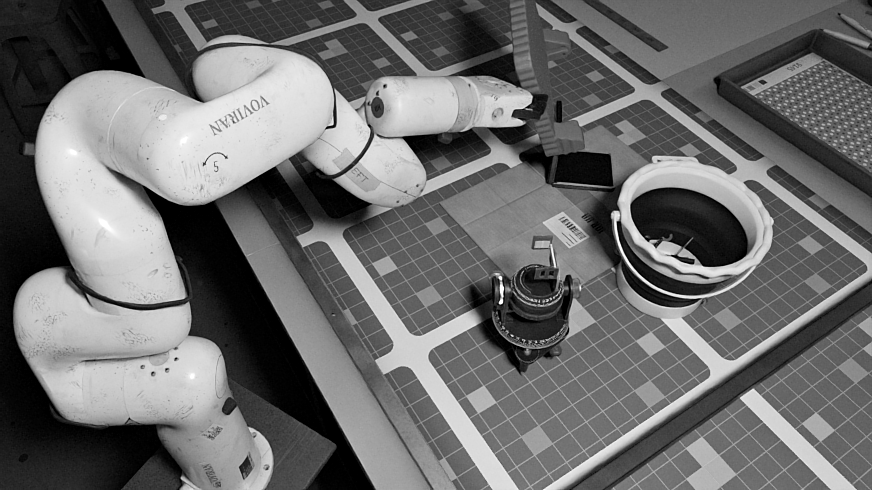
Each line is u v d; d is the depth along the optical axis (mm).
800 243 1194
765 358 940
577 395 989
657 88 1488
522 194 1256
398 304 1091
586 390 995
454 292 1109
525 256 1157
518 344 931
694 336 1061
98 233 553
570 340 1052
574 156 1314
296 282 1116
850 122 1412
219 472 827
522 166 1307
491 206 1234
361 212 1224
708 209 1077
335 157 744
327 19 1647
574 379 1007
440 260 1153
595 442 942
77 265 571
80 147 552
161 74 1487
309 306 1085
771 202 1261
